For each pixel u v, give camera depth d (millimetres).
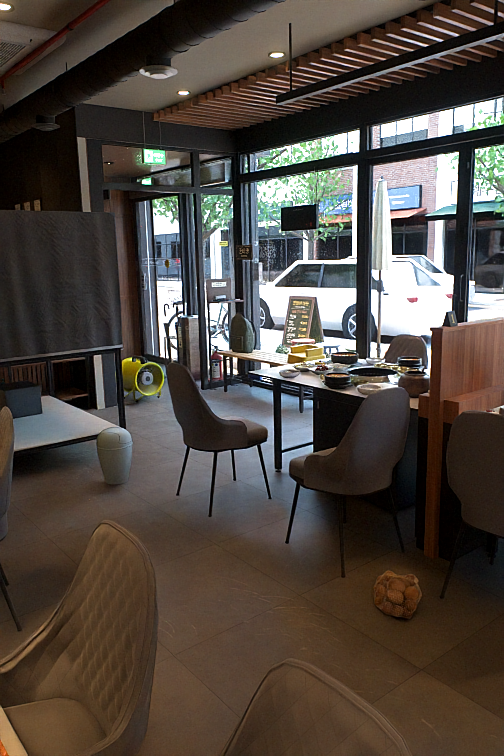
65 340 4304
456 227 4817
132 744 1229
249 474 4292
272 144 6341
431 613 2603
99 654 1447
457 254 4843
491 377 3148
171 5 3249
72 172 5876
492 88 4430
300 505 3745
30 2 3418
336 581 2873
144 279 8740
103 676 1425
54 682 1535
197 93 5434
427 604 2670
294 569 2991
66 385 6563
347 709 865
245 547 3227
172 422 5674
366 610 2636
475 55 4289
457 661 2297
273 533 3381
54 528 3510
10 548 3280
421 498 3103
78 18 3471
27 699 1506
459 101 4651
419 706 2075
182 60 4502
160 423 5650
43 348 4215
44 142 6307
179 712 2075
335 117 5621
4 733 1033
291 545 3237
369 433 2799
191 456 4705
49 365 5790
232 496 3910
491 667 2259
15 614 2538
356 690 2158
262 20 3765
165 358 7859
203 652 2384
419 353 4472
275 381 4192
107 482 4175
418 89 4906
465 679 2200
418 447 3073
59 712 1447
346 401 3708
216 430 3531
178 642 2450
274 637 2466
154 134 6160
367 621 2558
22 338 4106
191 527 3480
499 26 2783
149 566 1317
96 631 1466
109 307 4469
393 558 3075
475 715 2029
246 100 5361
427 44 3967
